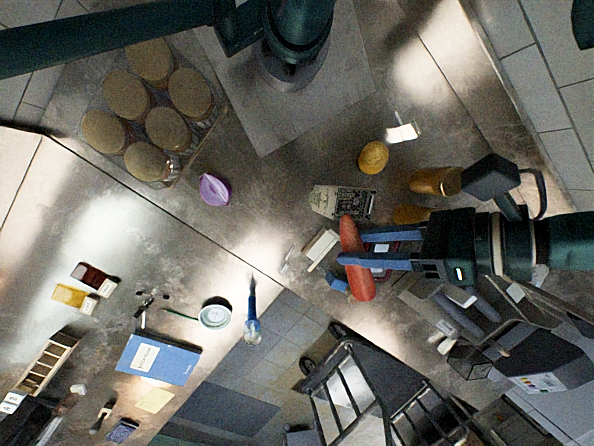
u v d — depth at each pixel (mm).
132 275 529
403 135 488
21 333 547
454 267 187
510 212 159
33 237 468
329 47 405
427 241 213
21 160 399
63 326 555
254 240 538
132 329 585
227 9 257
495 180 142
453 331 681
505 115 441
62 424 678
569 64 330
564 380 690
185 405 1917
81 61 375
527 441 2096
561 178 490
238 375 1876
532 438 2083
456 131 505
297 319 1735
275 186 496
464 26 364
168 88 319
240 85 408
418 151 510
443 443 2253
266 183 491
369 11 402
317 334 1823
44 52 172
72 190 445
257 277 577
